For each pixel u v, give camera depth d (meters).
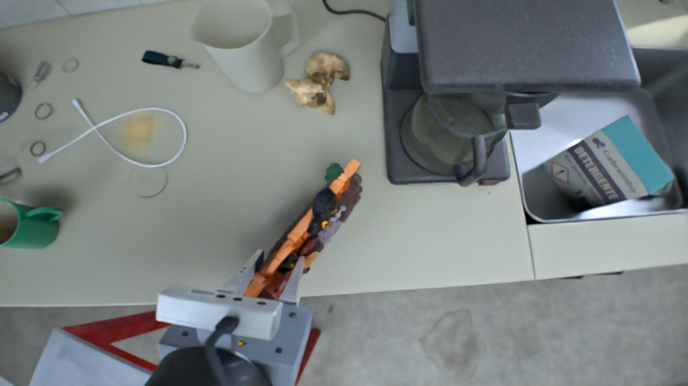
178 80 0.657
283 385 0.334
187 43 0.673
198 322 0.282
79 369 0.539
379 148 0.628
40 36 0.683
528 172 0.790
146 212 0.605
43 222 0.561
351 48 0.669
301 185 0.614
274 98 0.648
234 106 0.645
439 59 0.306
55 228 0.588
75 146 0.630
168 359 0.287
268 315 0.279
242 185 0.614
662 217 0.602
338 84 0.654
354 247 0.592
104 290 0.577
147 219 0.602
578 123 0.815
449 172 0.584
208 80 0.656
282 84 0.654
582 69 0.305
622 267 0.584
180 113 0.643
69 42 0.678
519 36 0.312
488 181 0.588
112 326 0.674
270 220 0.602
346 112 0.642
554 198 0.778
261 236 0.596
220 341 0.291
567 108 0.823
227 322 0.269
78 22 0.688
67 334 0.557
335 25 0.680
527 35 0.312
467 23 0.314
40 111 0.646
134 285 0.579
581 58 0.307
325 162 0.623
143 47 0.673
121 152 0.627
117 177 0.618
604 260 0.587
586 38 0.312
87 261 0.587
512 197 0.610
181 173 0.619
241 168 0.621
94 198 0.610
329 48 0.669
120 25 0.684
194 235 0.597
